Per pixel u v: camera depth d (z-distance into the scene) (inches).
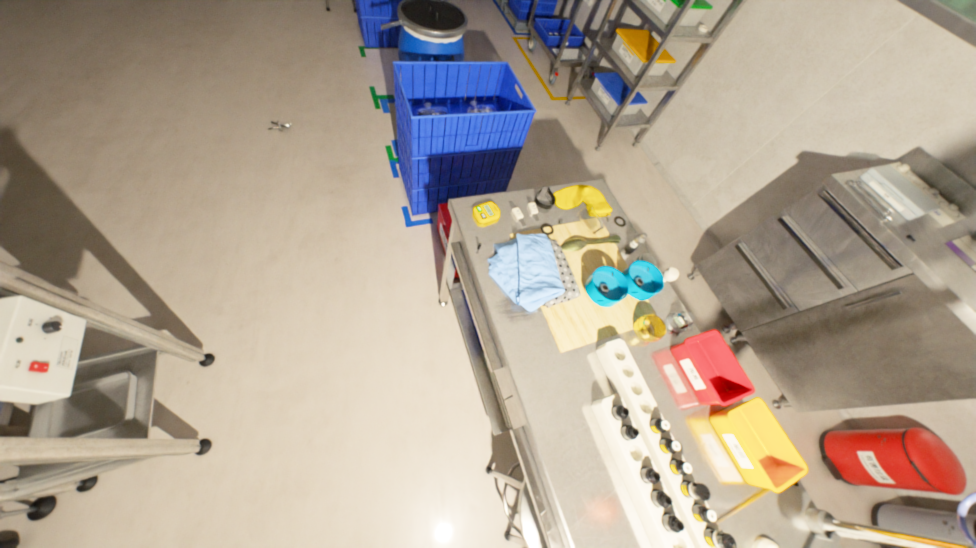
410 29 65.46
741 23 74.34
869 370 52.30
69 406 39.16
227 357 54.16
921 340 46.50
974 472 55.38
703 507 25.24
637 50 83.21
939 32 50.29
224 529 43.99
